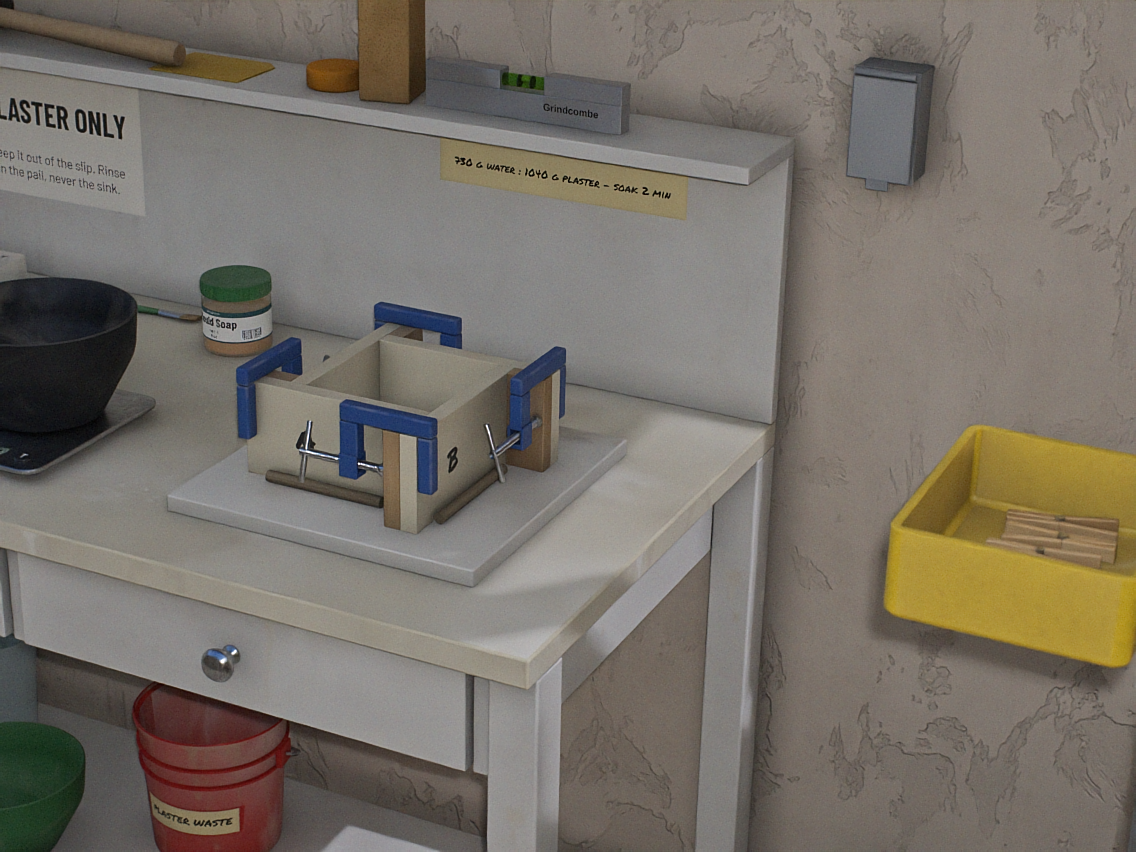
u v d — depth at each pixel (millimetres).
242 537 2031
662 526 2074
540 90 2231
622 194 2290
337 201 2457
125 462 2183
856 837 2495
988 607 1252
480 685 1898
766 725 2496
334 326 2522
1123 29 2032
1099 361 2159
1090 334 2153
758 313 2268
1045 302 2162
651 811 2616
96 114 2568
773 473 2373
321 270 2502
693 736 2548
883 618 2376
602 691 2585
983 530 1384
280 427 2087
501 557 1990
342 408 1992
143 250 2610
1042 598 1234
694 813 2588
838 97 2183
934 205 2178
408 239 2432
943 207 2175
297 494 2080
